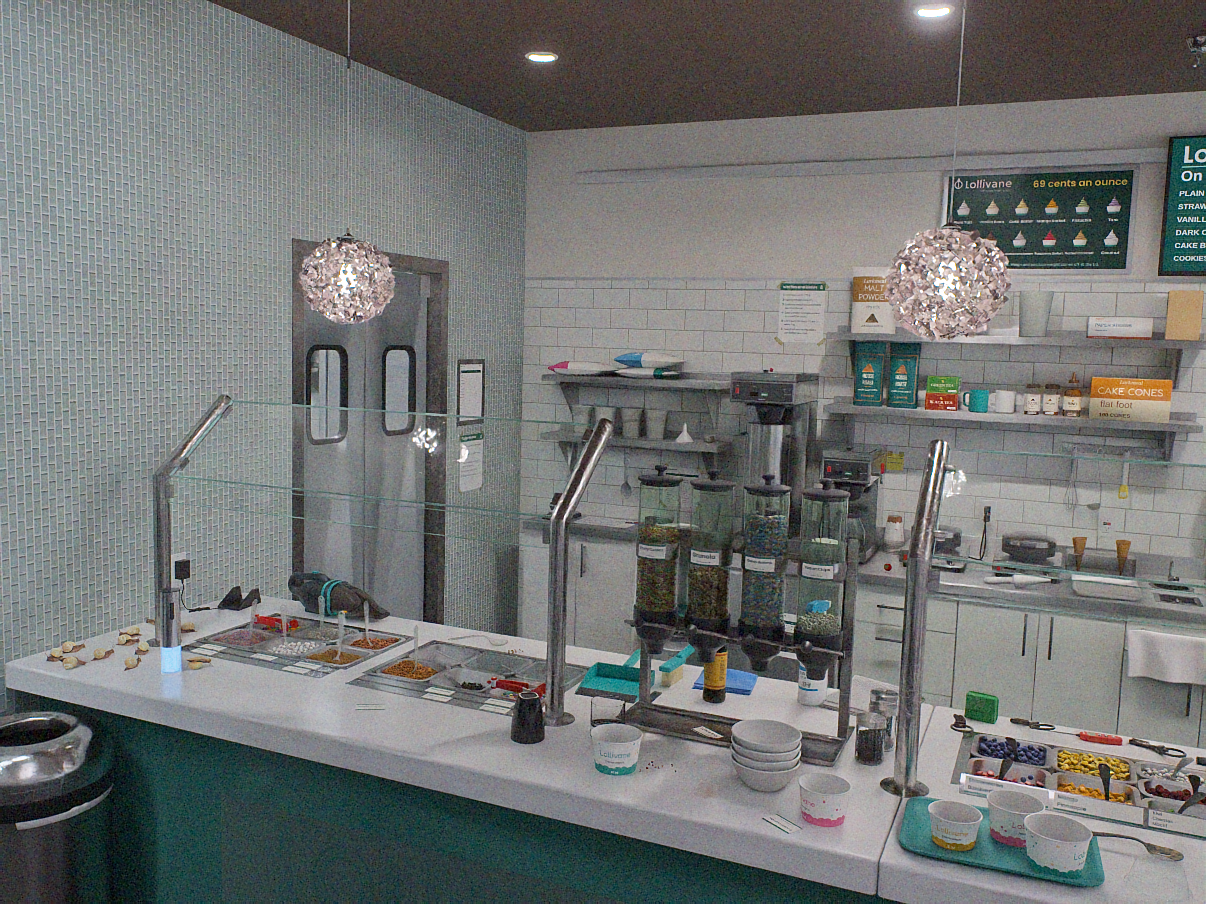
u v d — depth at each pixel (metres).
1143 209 4.318
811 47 3.740
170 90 3.294
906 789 2.223
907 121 4.671
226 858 2.761
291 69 3.792
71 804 2.586
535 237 5.485
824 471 4.450
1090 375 4.450
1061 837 1.951
